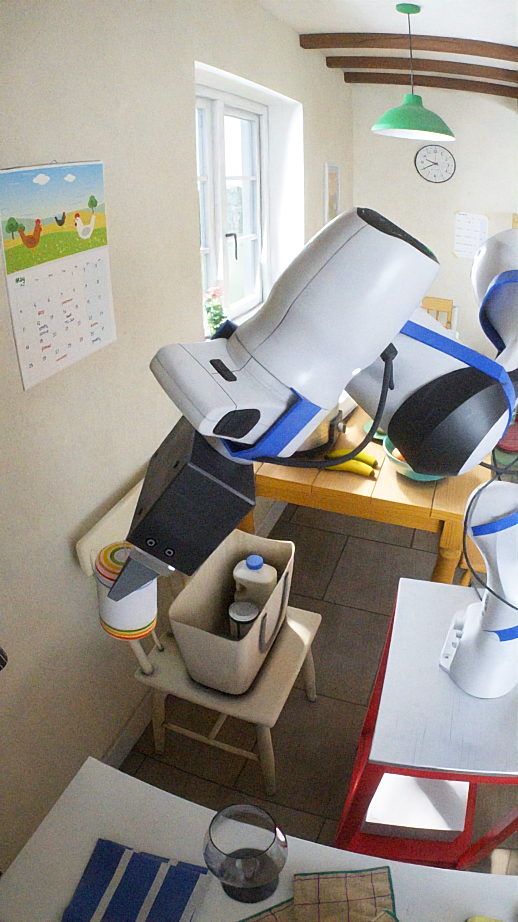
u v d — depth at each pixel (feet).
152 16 2.855
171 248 4.120
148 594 1.458
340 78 7.665
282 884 1.538
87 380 3.499
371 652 6.040
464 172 8.637
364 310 0.997
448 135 4.522
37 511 3.239
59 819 1.752
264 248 7.423
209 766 4.745
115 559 1.436
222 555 4.440
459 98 7.801
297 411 1.077
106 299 3.466
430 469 1.216
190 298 4.610
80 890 1.440
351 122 8.835
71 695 3.850
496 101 7.515
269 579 4.279
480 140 8.129
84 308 3.268
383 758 2.388
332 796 4.390
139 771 4.658
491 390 1.100
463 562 5.241
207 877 1.551
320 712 5.325
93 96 2.698
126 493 4.247
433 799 3.532
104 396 3.724
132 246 3.616
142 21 2.785
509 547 2.240
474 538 2.399
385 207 9.689
